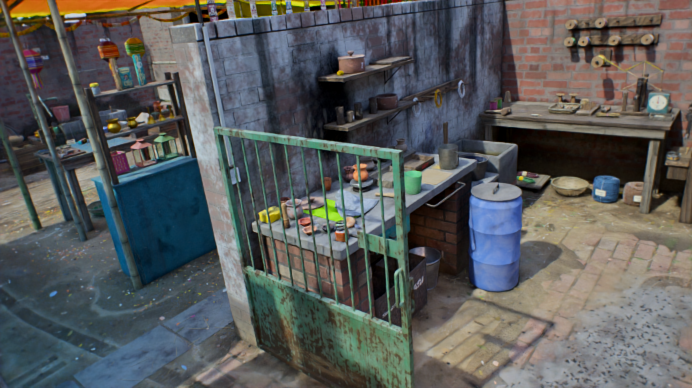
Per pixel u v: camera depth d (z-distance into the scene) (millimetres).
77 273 4121
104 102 9639
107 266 4193
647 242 3720
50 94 8859
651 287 3170
